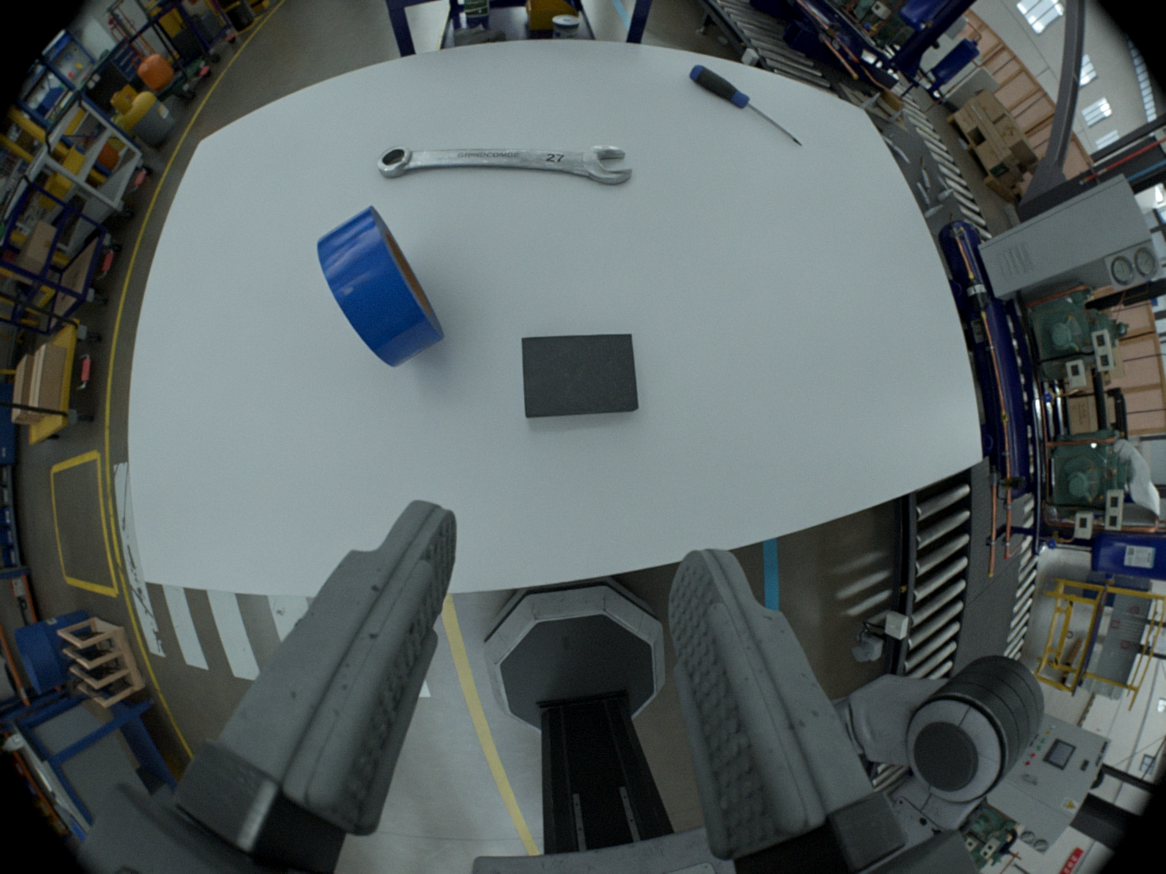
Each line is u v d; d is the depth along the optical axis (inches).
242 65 37.65
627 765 21.60
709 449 13.75
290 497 11.56
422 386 12.57
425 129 13.18
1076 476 19.04
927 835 3.27
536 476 12.88
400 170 12.54
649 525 13.27
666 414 13.62
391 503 12.15
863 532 47.85
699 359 13.94
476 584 12.35
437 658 39.14
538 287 13.33
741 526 13.73
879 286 15.82
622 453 13.31
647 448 13.44
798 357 14.59
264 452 11.48
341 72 41.80
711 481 13.68
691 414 13.74
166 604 32.00
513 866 8.51
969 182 67.34
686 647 3.14
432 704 38.42
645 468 13.38
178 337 10.86
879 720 7.17
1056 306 20.16
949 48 50.66
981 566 40.18
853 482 14.62
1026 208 61.22
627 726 26.83
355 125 12.72
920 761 4.62
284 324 11.89
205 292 11.22
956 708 4.41
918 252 16.85
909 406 15.51
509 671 30.96
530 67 14.16
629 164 14.26
